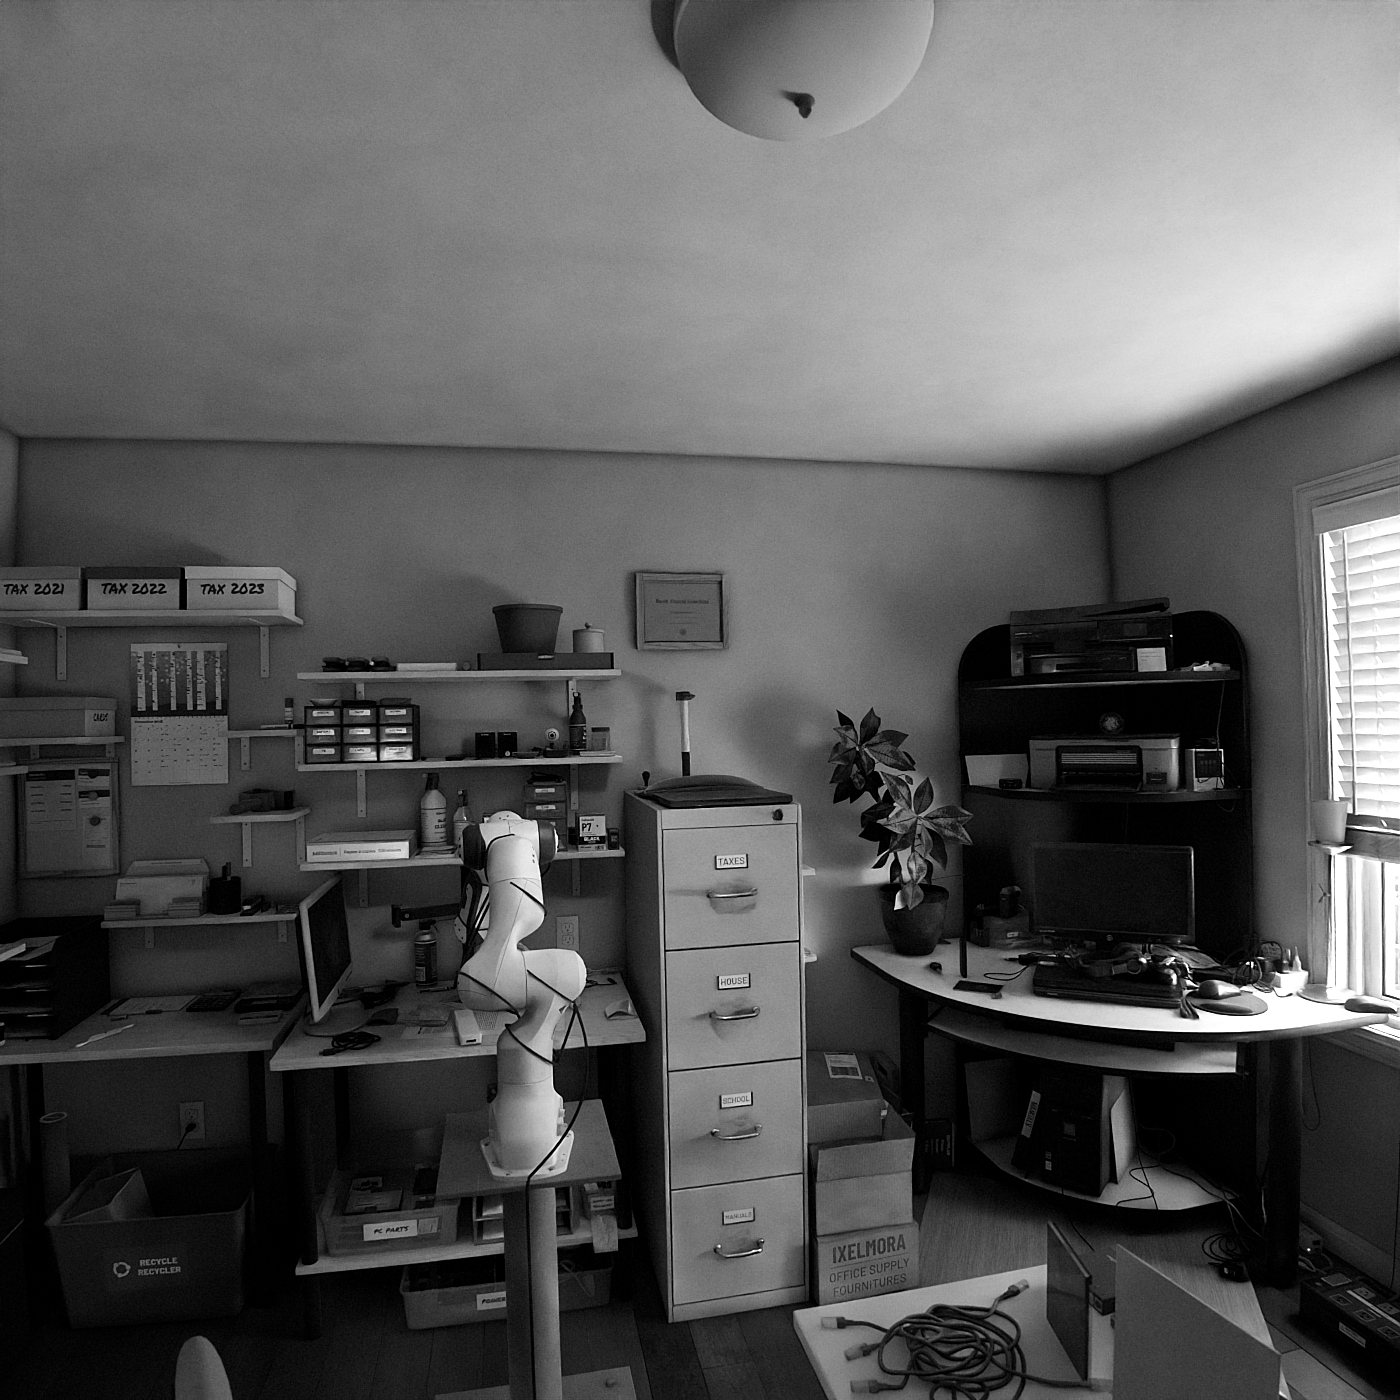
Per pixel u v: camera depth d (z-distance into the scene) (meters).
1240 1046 2.270
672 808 2.212
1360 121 1.237
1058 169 1.382
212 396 2.272
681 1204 2.160
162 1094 2.544
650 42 1.104
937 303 1.859
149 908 2.464
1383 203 1.449
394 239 1.559
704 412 2.520
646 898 2.373
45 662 2.513
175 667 2.584
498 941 1.712
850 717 3.016
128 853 2.546
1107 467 3.138
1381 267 1.672
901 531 3.074
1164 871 2.605
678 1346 2.059
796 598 2.989
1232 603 2.673
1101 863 2.683
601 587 2.855
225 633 2.619
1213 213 1.501
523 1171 1.593
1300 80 1.156
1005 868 3.030
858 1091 2.658
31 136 1.214
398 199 1.436
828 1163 2.214
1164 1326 0.860
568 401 2.407
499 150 1.318
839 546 3.026
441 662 2.747
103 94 1.141
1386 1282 2.121
